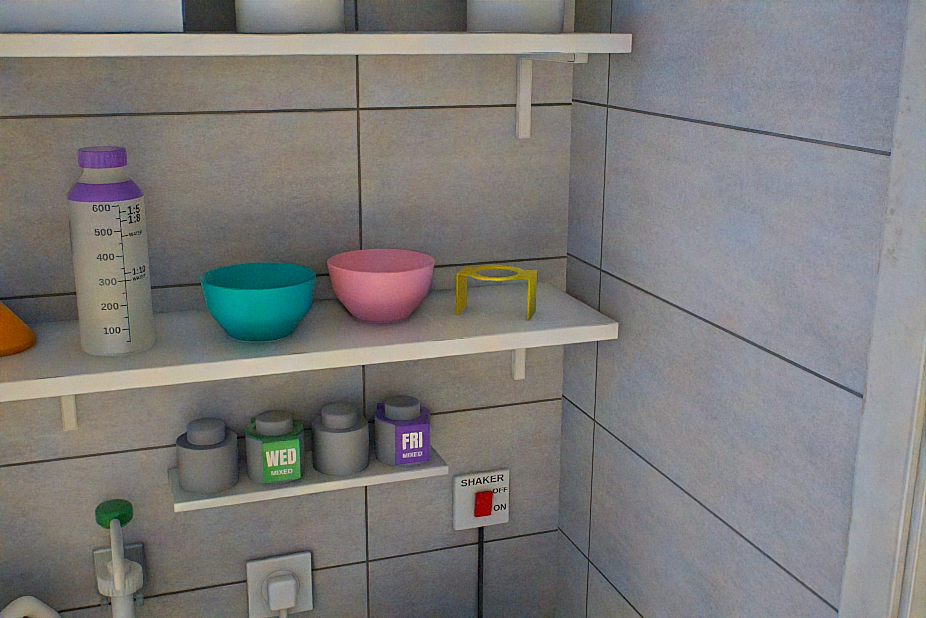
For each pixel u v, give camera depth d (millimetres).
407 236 1318
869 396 845
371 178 1283
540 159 1351
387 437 1293
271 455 1226
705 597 1135
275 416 1259
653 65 1144
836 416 904
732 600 1085
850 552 883
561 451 1470
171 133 1193
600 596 1388
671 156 1125
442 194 1319
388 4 1236
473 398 1407
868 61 831
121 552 1135
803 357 940
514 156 1338
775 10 936
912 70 771
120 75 1160
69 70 1142
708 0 1034
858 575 876
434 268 1341
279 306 1098
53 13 964
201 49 981
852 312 873
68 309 1205
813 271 917
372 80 1253
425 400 1385
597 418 1351
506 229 1360
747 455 1036
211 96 1197
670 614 1212
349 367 1337
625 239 1239
